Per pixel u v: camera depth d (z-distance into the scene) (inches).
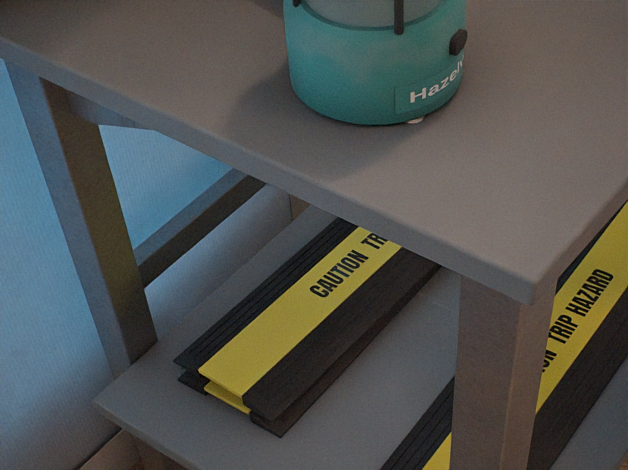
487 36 29.99
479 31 30.15
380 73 26.39
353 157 27.11
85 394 52.52
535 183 26.21
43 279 46.24
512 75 28.86
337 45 26.07
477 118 27.83
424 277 50.60
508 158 26.82
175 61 29.93
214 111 28.49
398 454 44.49
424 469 43.43
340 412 46.20
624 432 44.90
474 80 28.80
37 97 37.29
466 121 27.77
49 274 46.39
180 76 29.50
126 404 47.00
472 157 26.90
